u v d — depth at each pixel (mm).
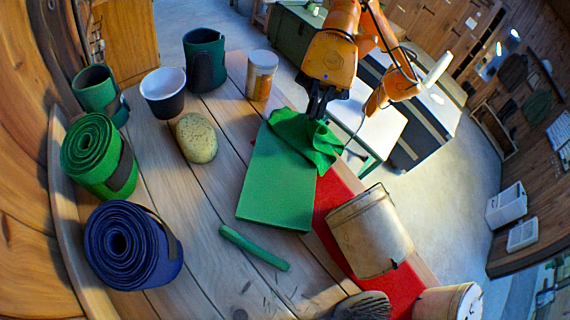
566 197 589
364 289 304
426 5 2362
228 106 447
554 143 1117
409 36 2905
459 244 1387
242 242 295
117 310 183
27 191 119
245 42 2102
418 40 2813
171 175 336
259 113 457
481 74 2501
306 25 1633
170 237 222
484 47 1929
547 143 1306
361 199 281
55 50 217
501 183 2125
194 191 333
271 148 387
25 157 132
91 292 153
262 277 289
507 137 2437
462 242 1405
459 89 1693
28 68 147
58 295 91
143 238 179
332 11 365
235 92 474
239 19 2391
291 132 412
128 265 156
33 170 149
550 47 1004
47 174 192
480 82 2589
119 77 1288
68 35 379
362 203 279
